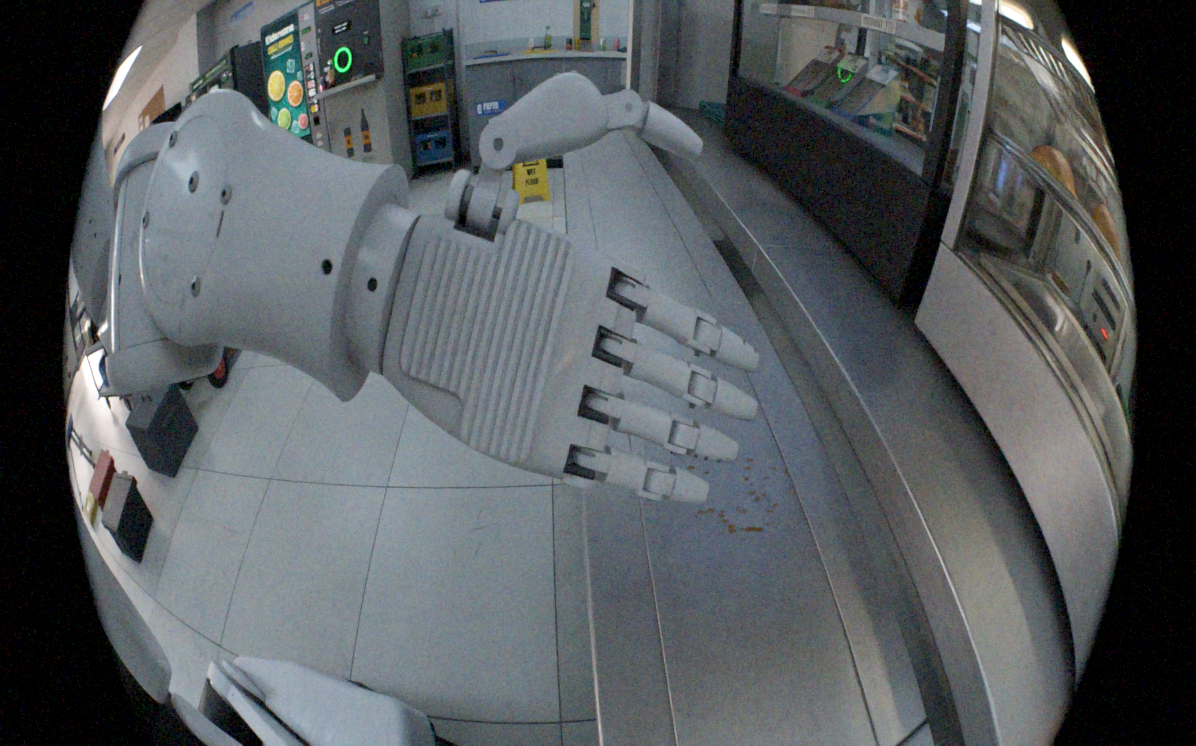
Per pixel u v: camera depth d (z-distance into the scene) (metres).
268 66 2.315
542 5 3.257
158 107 2.157
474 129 3.341
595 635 0.241
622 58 3.154
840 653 0.218
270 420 1.432
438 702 0.836
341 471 1.305
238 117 0.075
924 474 0.252
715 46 1.182
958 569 0.190
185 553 0.872
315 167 0.097
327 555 1.067
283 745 0.344
